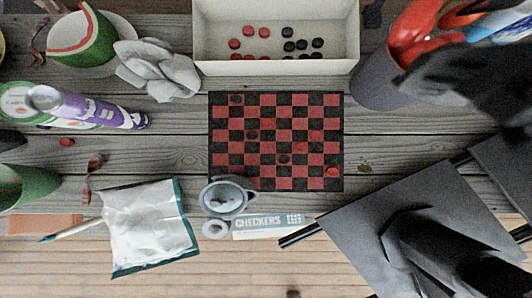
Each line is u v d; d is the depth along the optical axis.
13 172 0.265
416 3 0.155
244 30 0.276
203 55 0.272
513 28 0.258
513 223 1.037
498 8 0.189
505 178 0.260
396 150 0.287
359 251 0.260
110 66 0.285
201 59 0.264
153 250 0.238
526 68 0.089
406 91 0.133
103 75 0.273
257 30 0.284
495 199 0.287
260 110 0.284
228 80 0.287
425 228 0.234
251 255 1.037
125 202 0.219
